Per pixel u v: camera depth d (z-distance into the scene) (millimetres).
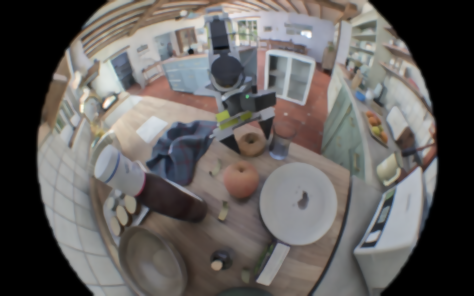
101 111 1013
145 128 479
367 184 253
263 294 120
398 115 264
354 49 1042
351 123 590
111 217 219
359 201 232
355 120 577
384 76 437
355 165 423
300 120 1733
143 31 2066
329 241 190
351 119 649
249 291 130
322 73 3298
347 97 740
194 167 340
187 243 223
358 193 247
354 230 189
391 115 352
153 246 198
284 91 1959
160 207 135
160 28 2559
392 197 136
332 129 1061
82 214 125
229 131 301
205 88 624
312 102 2034
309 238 190
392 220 84
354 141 544
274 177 281
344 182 268
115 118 970
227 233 237
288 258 189
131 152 401
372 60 453
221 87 255
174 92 2737
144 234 189
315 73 3191
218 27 233
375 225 142
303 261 177
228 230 240
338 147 799
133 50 2338
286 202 251
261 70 3125
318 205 234
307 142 1483
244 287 150
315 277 142
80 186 189
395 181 209
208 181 313
